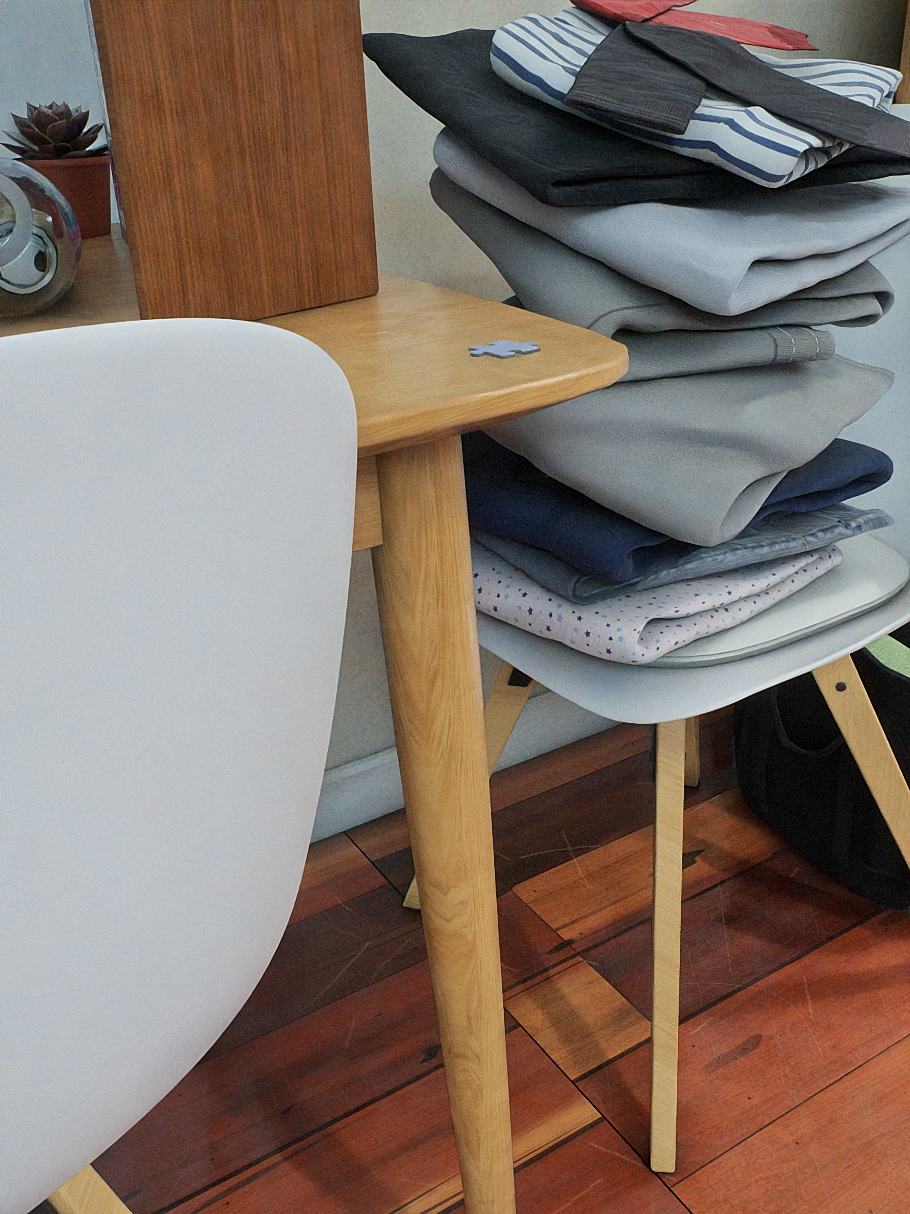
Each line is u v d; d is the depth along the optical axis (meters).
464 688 0.626
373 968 1.233
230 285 0.640
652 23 0.835
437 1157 1.016
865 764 1.104
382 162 1.188
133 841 0.351
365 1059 1.120
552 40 0.798
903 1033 1.124
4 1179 0.390
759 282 0.739
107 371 0.260
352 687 1.403
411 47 0.841
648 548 0.826
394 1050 1.128
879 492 1.096
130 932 0.372
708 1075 1.086
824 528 0.917
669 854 0.967
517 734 1.565
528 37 0.784
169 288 0.612
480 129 0.751
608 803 1.491
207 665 0.340
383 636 0.626
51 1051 0.370
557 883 1.349
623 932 1.268
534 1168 1.002
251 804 0.399
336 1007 1.183
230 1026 1.166
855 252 0.818
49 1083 0.378
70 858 0.332
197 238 0.617
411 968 1.230
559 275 0.763
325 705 0.430
